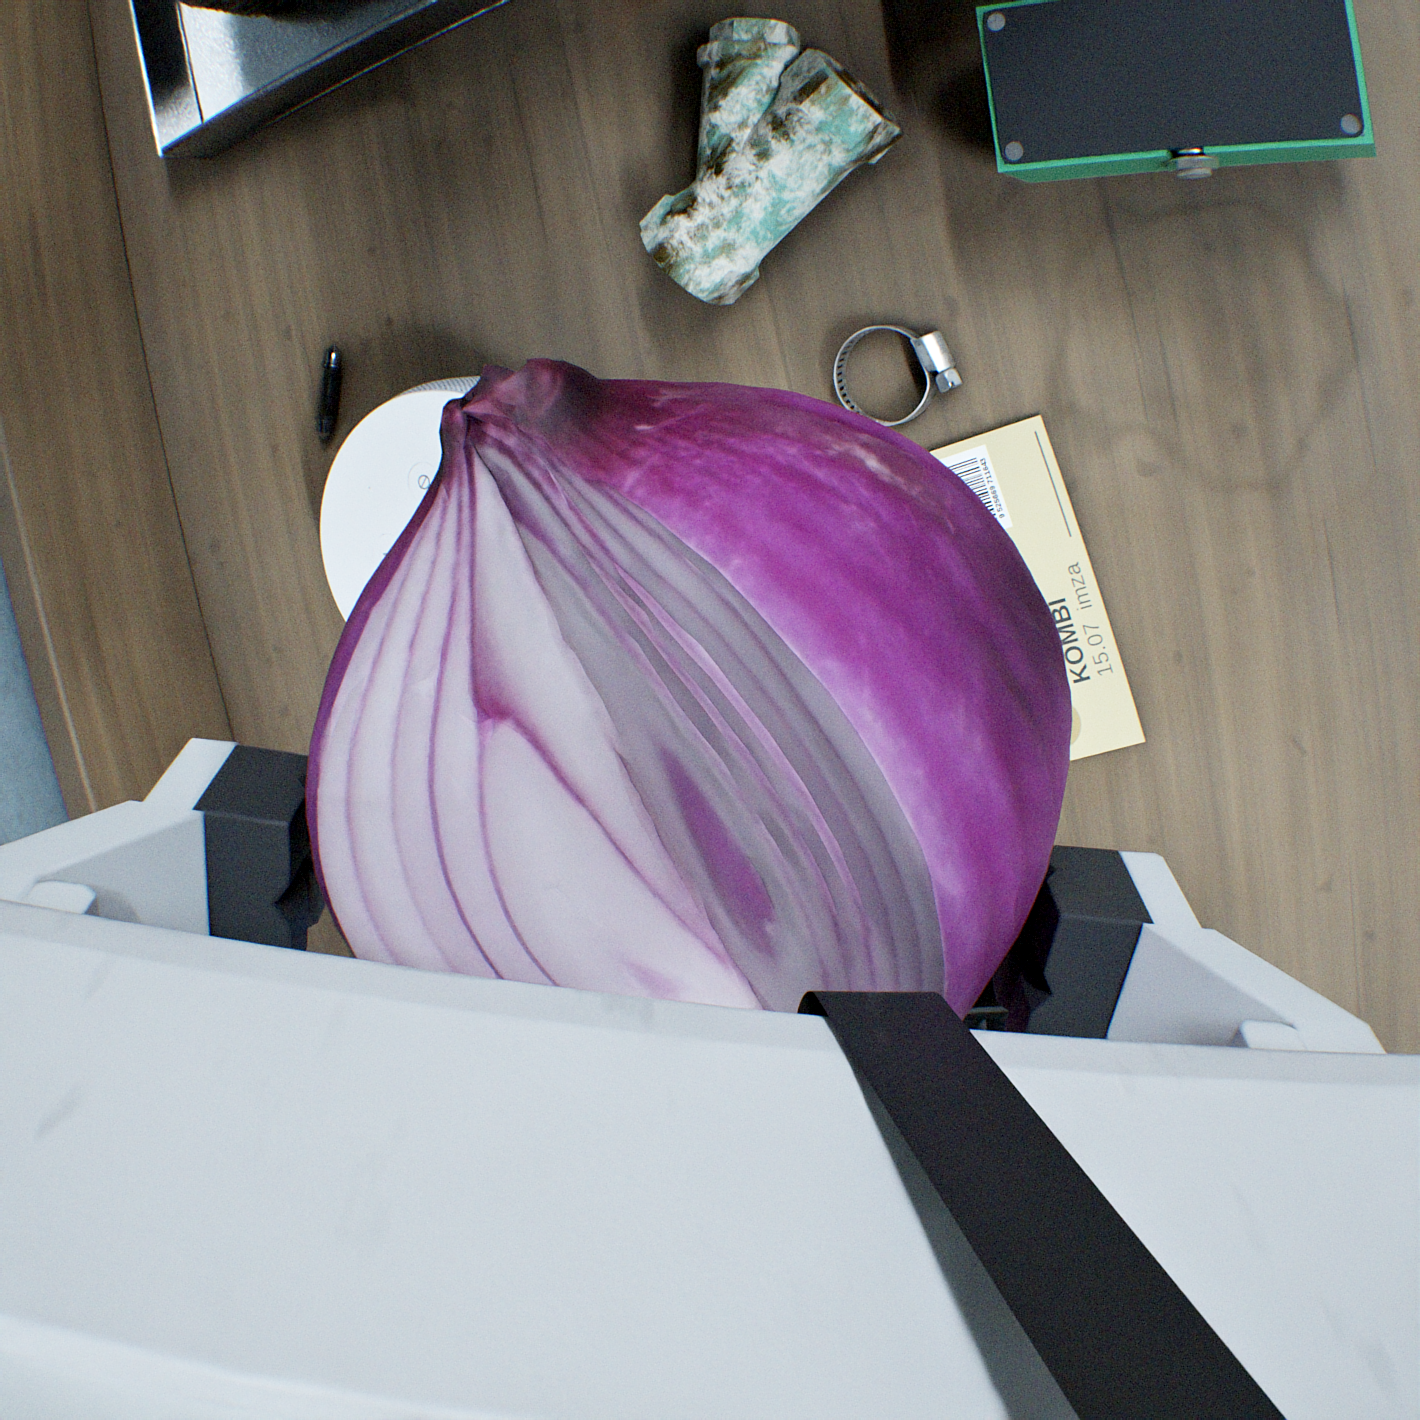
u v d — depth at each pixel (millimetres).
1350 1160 83
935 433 395
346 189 453
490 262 438
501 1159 76
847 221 388
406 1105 78
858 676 102
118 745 483
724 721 114
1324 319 341
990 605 113
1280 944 391
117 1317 60
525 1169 75
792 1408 62
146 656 500
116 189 496
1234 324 352
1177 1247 75
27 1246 62
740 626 105
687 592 108
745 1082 85
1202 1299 71
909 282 386
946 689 106
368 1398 59
